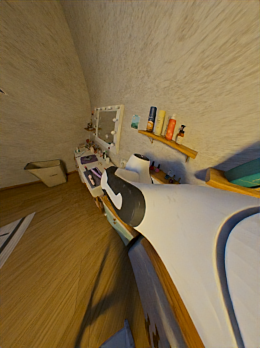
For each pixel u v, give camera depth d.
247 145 0.339
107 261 0.839
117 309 0.743
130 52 0.594
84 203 1.364
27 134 1.215
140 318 0.746
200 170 0.446
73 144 1.661
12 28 1.033
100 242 0.925
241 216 0.051
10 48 1.039
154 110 0.483
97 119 1.261
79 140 1.727
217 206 0.053
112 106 0.863
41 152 1.355
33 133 1.229
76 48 1.180
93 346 0.699
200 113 0.383
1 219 1.129
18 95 1.099
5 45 1.031
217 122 0.359
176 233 0.057
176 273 0.059
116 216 0.621
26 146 1.261
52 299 0.764
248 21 0.332
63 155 1.598
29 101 1.130
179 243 0.055
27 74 1.087
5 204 1.258
